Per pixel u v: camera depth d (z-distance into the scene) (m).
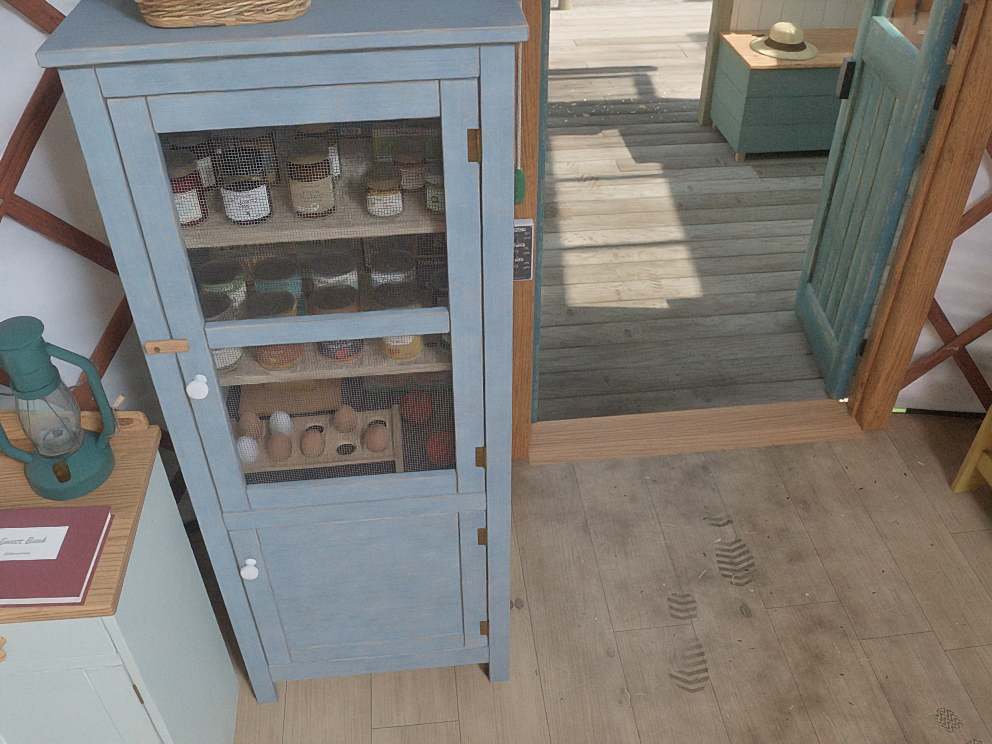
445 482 1.573
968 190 2.134
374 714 1.929
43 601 1.190
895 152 2.256
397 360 1.457
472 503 1.613
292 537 1.621
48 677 1.318
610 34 5.371
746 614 2.126
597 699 1.955
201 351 1.340
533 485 2.463
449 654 1.903
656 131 4.270
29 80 1.535
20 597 1.177
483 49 1.099
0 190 1.565
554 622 2.114
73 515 1.292
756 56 3.775
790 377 2.821
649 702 1.948
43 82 1.507
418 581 1.750
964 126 2.023
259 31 1.060
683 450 2.564
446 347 1.471
